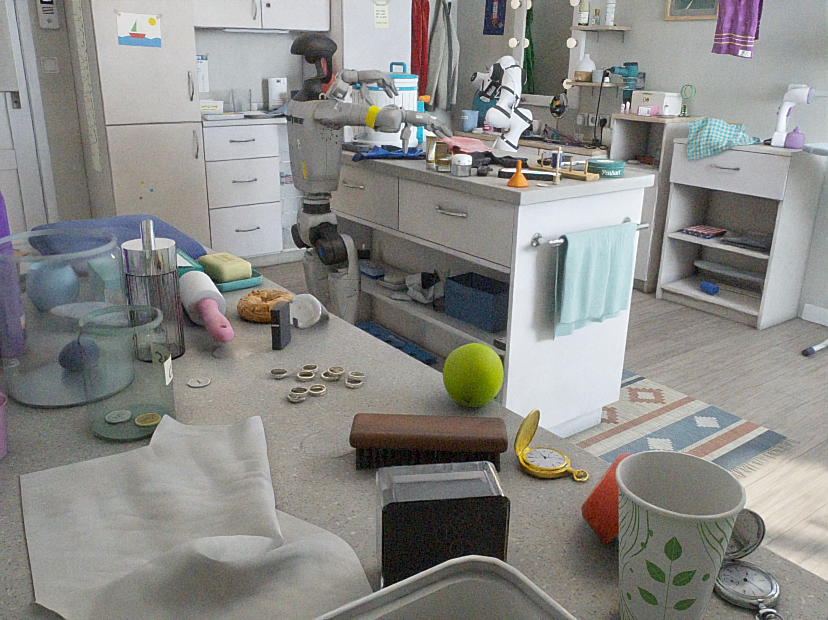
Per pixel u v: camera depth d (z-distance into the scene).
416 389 0.857
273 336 0.955
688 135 3.791
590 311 2.323
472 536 0.513
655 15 4.228
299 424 0.773
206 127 4.092
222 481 0.662
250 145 4.275
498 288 2.556
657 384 3.052
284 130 4.940
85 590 0.521
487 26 5.299
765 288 3.621
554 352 2.395
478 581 0.452
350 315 2.490
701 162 3.749
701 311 3.945
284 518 0.616
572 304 2.234
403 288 2.857
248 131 4.245
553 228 2.228
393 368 0.913
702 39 4.030
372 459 0.691
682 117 4.008
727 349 3.442
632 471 0.512
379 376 0.890
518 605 0.438
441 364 2.929
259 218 4.436
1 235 0.880
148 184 3.988
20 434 0.743
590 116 4.659
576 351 2.464
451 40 5.366
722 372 3.191
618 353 2.614
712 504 0.504
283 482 0.669
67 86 4.101
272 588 0.533
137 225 1.404
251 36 4.633
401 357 0.946
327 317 1.059
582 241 2.193
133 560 0.563
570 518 0.625
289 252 4.686
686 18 4.062
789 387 3.059
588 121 4.698
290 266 4.615
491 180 2.257
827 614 0.524
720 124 3.705
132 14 3.712
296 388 0.834
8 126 3.998
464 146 2.837
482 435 0.682
